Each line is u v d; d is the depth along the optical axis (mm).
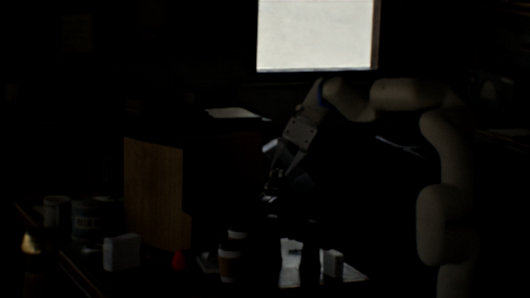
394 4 6498
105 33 5913
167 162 3620
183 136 5642
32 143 5860
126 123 5514
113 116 5744
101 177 5644
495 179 5235
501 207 5275
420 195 3055
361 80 6481
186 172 3901
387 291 5605
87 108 5947
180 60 6088
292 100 6360
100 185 5649
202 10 5903
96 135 5498
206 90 6171
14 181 5489
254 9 6185
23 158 5856
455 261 3078
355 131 6538
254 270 3498
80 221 3719
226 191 3967
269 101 6310
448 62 6693
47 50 5818
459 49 6705
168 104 5857
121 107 5904
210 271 3421
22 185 5548
